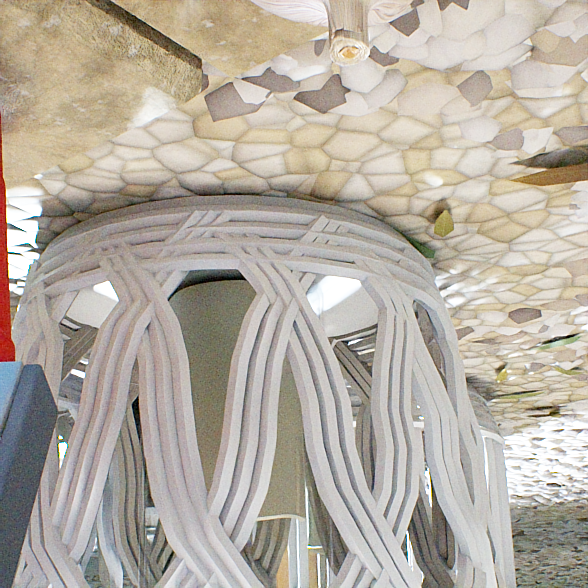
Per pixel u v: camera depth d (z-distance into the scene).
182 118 0.371
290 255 0.423
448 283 0.566
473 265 0.538
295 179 0.426
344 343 0.621
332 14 0.178
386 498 0.391
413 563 0.695
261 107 0.365
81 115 0.310
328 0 0.179
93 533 0.656
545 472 1.231
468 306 0.609
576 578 3.012
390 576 0.382
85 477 0.387
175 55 0.293
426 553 0.565
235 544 0.369
